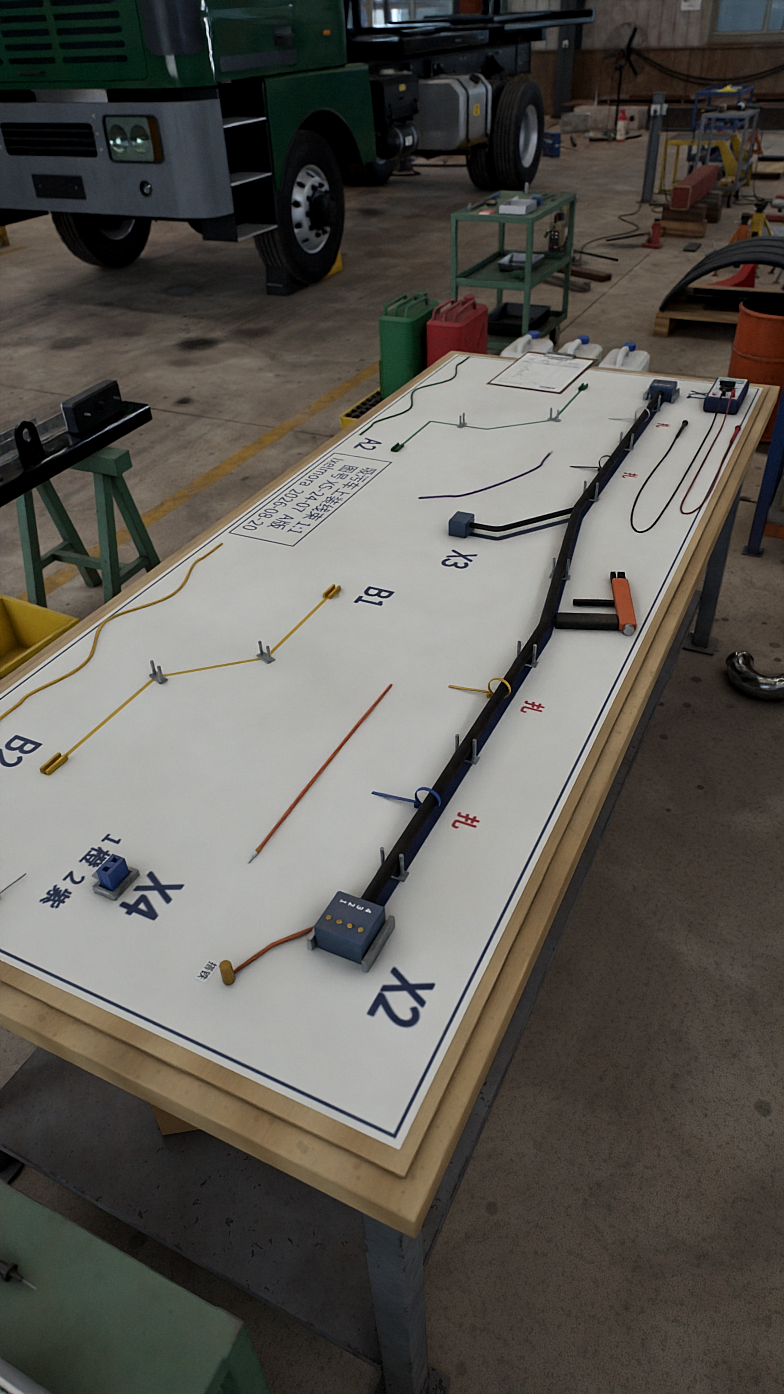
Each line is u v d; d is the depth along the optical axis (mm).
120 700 1448
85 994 1013
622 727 1358
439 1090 909
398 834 1191
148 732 1380
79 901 1120
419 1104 897
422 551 1806
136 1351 754
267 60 5795
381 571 1748
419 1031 961
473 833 1188
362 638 1564
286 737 1359
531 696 1417
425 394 2533
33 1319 775
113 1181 1498
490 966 1023
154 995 1009
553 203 4917
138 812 1242
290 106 6108
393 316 3843
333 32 6358
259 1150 889
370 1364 1302
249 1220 1442
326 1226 1430
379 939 1034
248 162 6139
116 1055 959
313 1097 907
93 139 5728
